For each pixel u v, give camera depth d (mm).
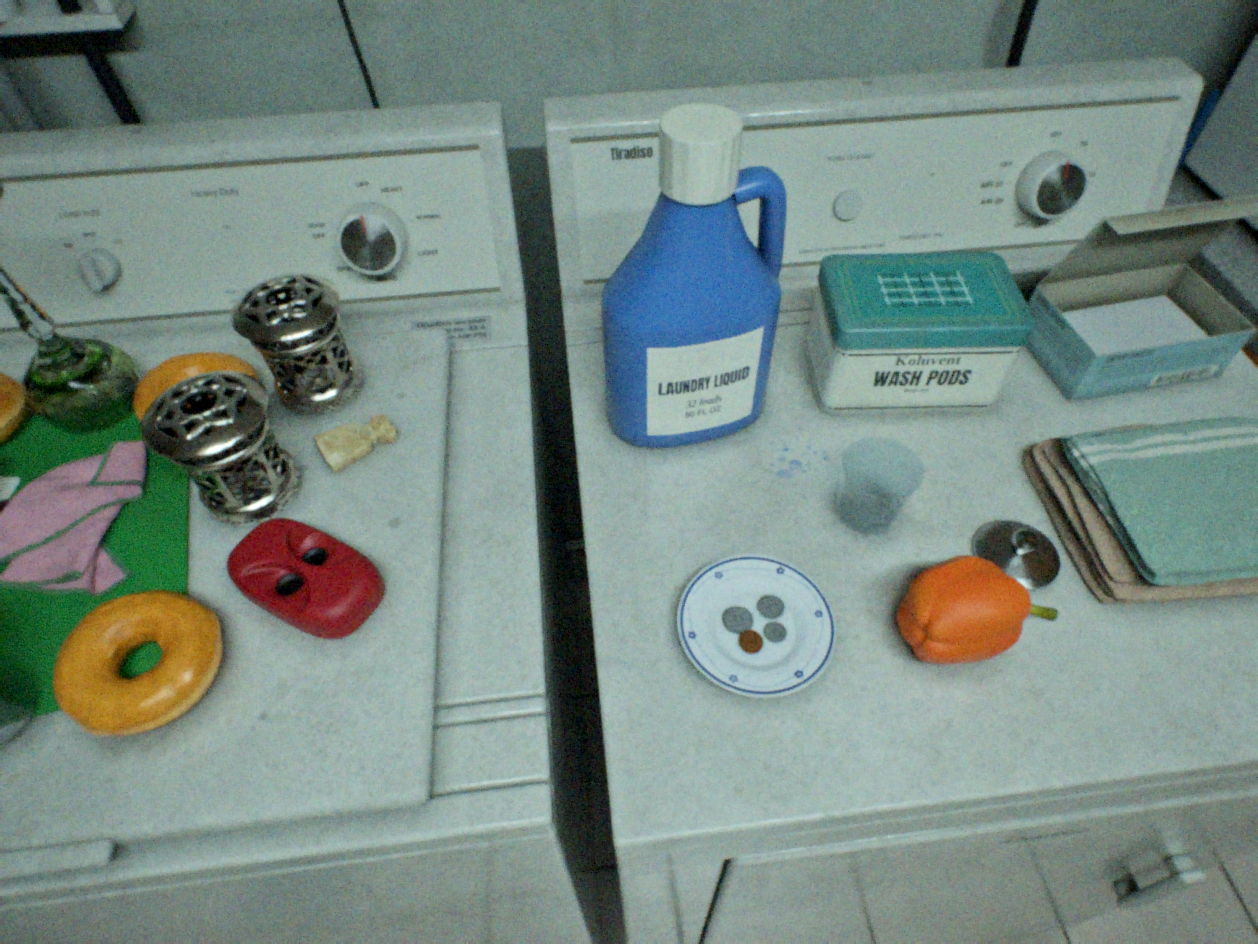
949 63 944
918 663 580
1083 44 946
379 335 781
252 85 867
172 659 520
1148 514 591
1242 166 918
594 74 903
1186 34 953
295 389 690
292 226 780
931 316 670
